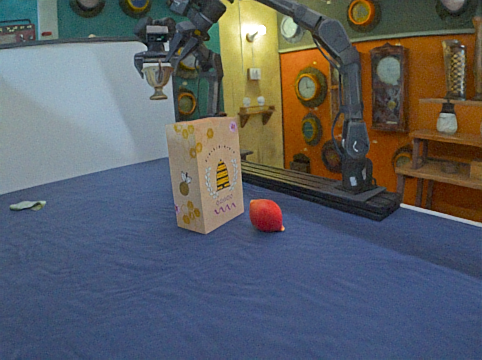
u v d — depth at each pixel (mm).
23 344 336
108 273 529
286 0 651
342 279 479
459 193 1711
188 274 525
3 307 409
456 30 1451
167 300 453
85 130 1315
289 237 643
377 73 1908
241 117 2484
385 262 513
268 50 2552
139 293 470
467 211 1687
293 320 396
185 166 662
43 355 322
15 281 488
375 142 2134
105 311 422
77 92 1255
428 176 1295
